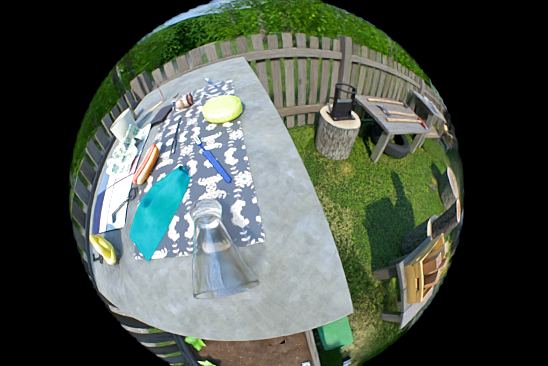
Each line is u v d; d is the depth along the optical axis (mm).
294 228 270
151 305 202
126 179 379
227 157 361
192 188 329
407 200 1266
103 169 462
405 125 1107
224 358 490
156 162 390
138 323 363
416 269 464
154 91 854
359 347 598
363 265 1064
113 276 224
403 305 455
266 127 403
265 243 262
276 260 247
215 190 320
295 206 290
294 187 309
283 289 222
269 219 283
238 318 200
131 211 321
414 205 1222
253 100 485
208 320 198
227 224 283
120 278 225
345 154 1491
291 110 1537
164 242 273
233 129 410
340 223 1271
